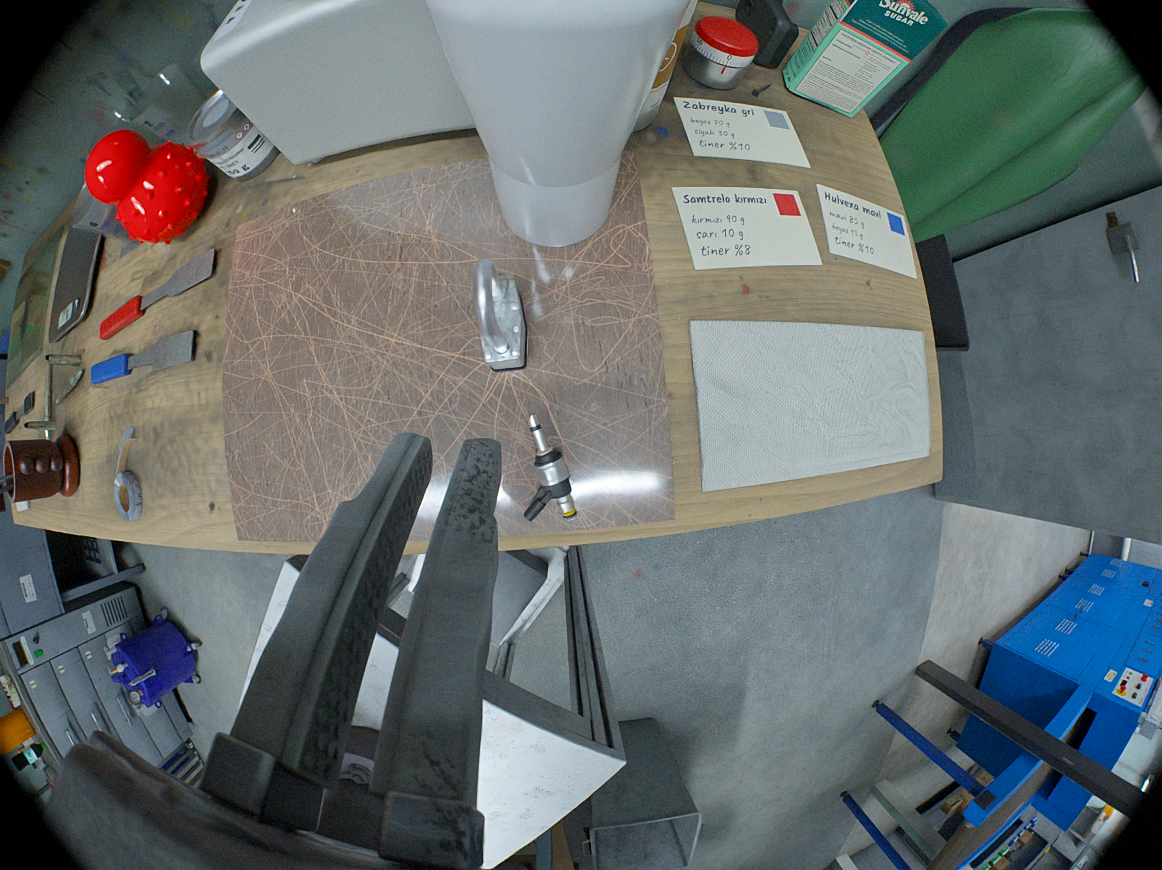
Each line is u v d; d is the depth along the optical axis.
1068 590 1.233
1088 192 0.292
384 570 0.079
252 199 0.242
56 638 0.437
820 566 1.251
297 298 0.251
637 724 1.185
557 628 1.188
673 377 0.275
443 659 0.056
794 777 1.301
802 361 0.277
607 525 0.274
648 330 0.272
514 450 0.268
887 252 0.286
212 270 0.236
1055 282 0.523
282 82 0.135
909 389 0.288
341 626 0.058
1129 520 0.363
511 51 0.086
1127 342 0.328
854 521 1.257
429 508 0.265
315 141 0.205
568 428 0.270
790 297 0.280
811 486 0.286
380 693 0.296
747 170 0.274
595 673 0.485
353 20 0.110
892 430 0.287
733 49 0.214
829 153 0.281
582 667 0.481
